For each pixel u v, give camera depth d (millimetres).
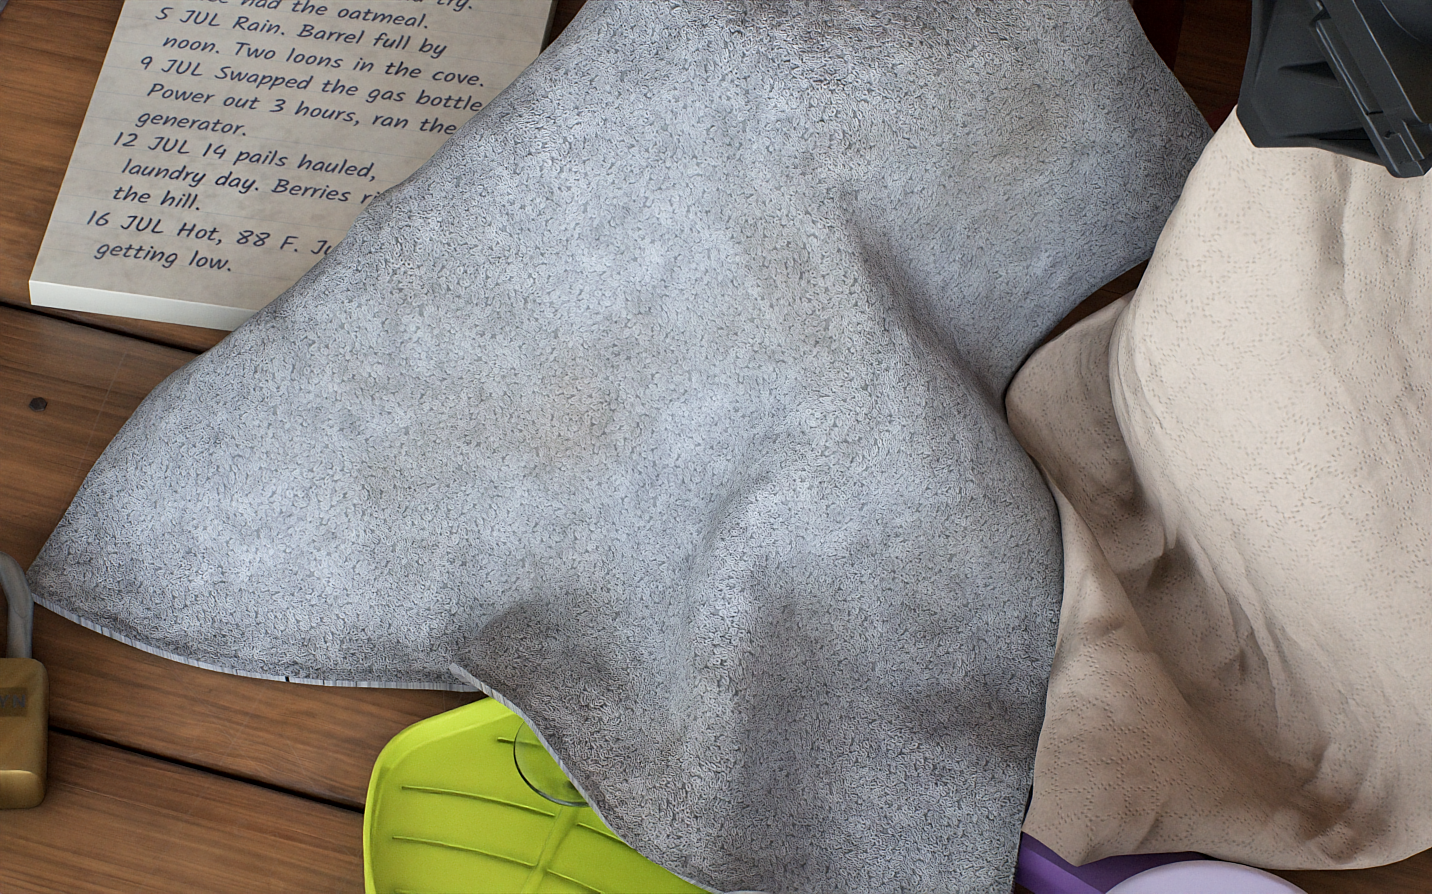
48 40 1458
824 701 1243
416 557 1278
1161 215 1296
